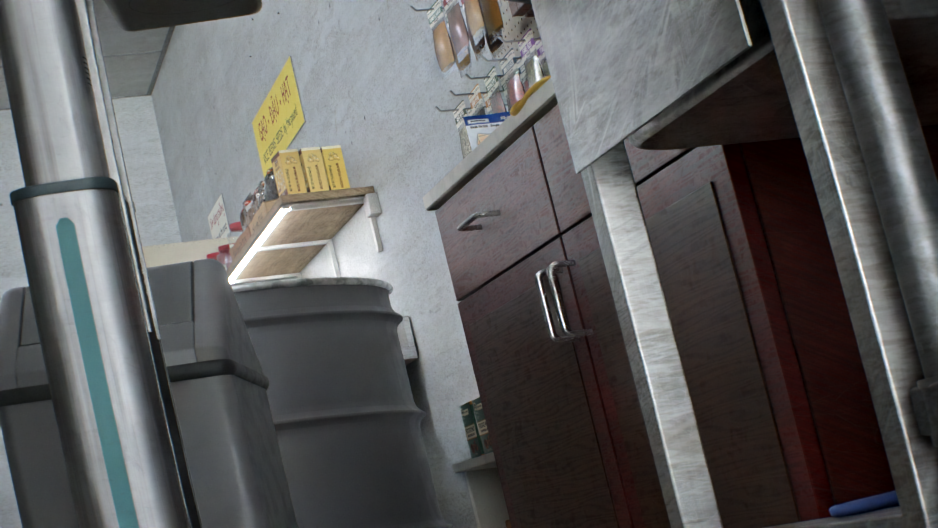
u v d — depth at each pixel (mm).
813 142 1445
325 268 6467
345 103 5759
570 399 2765
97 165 2277
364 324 3899
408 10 4913
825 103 1437
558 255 2708
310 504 3720
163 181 9730
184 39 8465
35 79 2286
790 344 2073
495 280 3020
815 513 2047
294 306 3805
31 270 2242
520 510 3113
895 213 1347
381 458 3822
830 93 1440
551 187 2682
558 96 1915
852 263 1421
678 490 1862
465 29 3911
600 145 1829
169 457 2218
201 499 3087
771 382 2098
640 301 1896
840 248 1435
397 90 5161
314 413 3760
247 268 6613
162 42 8893
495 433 3169
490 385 3145
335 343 3832
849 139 1435
